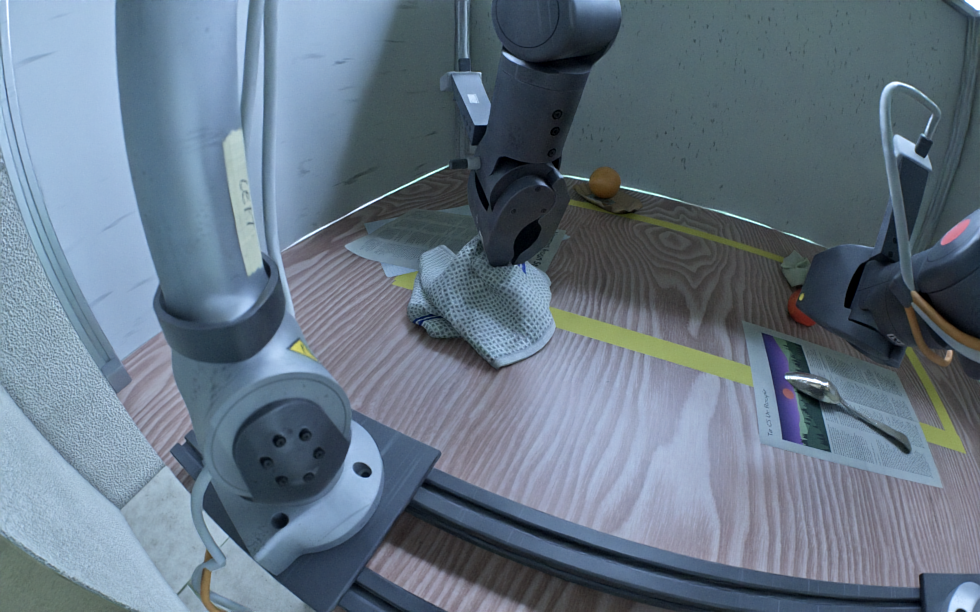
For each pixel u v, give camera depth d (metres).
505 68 0.223
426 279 0.435
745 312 0.442
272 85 0.146
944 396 0.270
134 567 0.572
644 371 0.356
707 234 0.656
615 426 0.303
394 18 0.602
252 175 0.472
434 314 0.402
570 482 0.261
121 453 0.849
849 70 0.441
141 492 0.910
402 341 0.392
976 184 0.289
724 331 0.408
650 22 0.618
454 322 0.375
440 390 0.338
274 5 0.119
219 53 0.082
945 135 0.349
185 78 0.076
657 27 0.619
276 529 0.165
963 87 0.249
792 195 0.664
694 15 0.563
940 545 0.127
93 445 0.746
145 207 0.091
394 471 0.230
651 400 0.325
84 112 0.218
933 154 0.394
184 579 0.716
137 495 0.896
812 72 0.495
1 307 0.439
